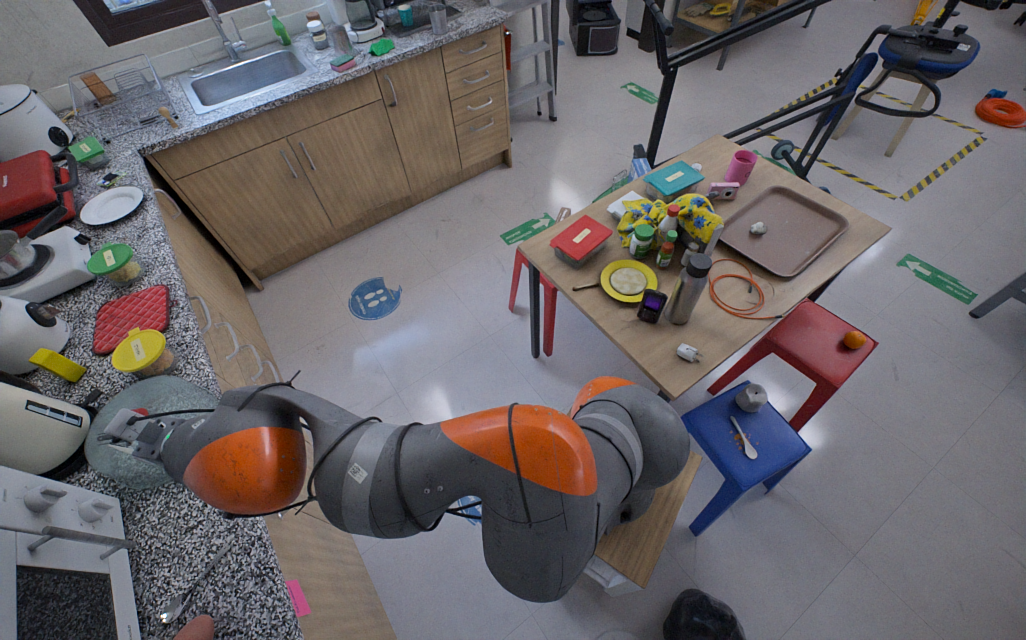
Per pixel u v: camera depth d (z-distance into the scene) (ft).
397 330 7.174
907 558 4.935
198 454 1.722
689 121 10.021
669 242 4.235
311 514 4.153
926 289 6.992
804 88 10.504
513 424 1.566
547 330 6.289
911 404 5.940
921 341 6.472
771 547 5.079
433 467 1.564
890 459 5.552
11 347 3.336
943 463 5.486
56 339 3.583
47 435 2.857
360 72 6.258
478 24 6.802
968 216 7.828
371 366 6.812
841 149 9.114
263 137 6.204
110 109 5.839
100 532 2.571
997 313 6.662
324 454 1.642
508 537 1.502
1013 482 5.313
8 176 4.494
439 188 8.946
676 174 4.932
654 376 3.762
